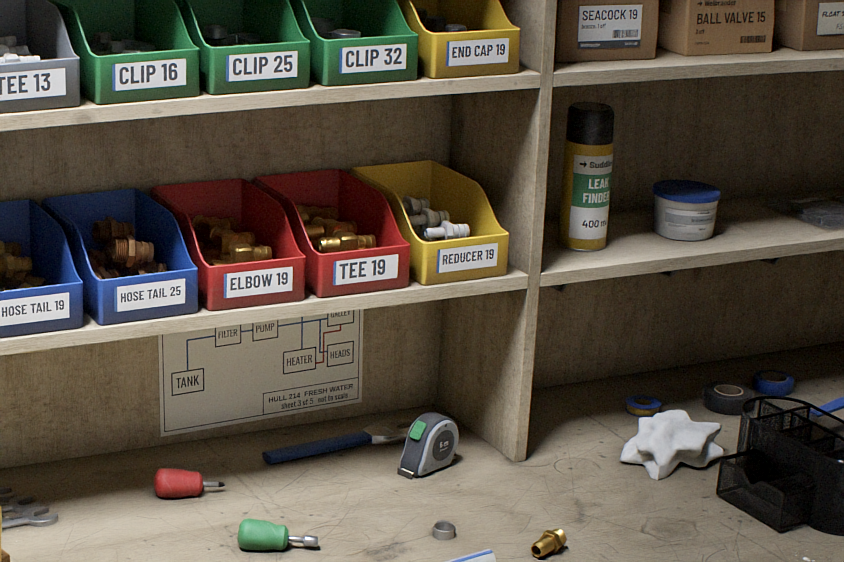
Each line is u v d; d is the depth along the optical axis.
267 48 2.043
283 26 2.122
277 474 2.333
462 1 2.257
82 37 2.015
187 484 2.259
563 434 2.437
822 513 2.132
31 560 2.119
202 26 2.226
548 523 2.184
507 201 2.283
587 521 2.186
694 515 2.193
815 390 2.570
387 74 2.103
